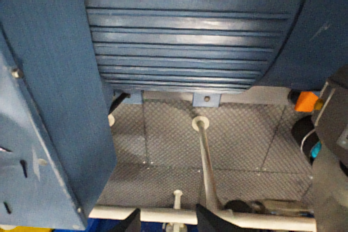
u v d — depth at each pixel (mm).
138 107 1123
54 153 223
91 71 310
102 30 316
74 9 255
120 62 382
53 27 216
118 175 1475
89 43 299
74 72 262
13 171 233
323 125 270
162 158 1346
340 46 343
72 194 265
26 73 182
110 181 1521
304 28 321
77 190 284
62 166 245
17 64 172
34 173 233
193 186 1500
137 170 1431
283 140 1201
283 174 1370
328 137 262
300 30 324
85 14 284
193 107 1103
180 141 1251
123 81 446
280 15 285
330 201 328
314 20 311
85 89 294
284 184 1429
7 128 195
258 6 284
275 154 1269
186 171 1408
